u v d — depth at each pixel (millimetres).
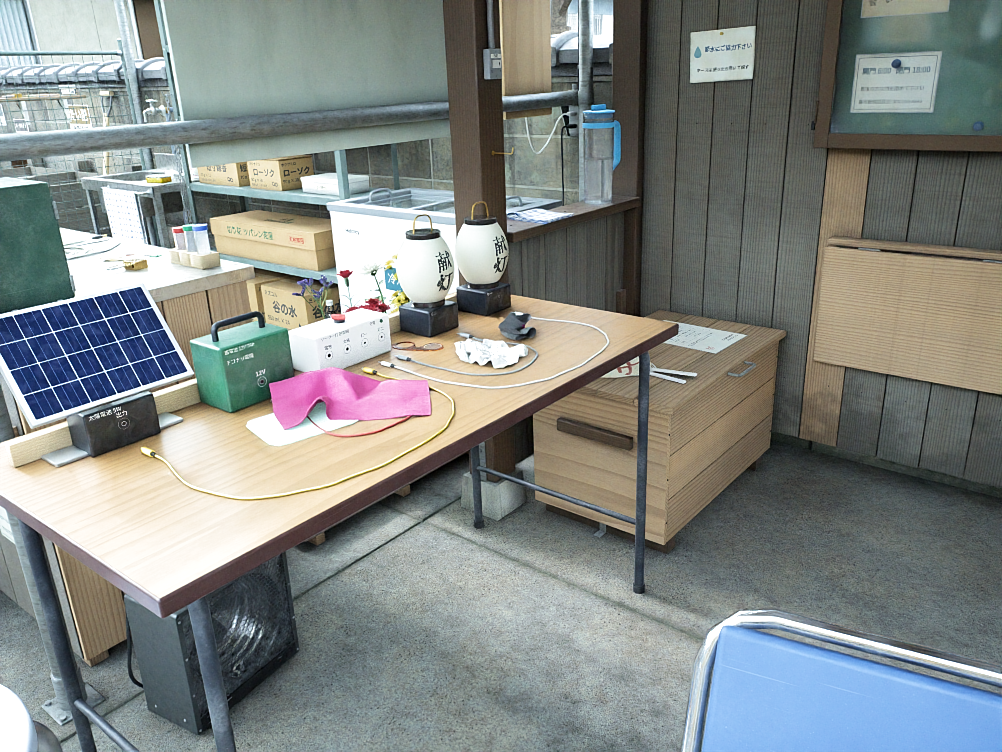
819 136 2331
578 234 2645
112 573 1027
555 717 1727
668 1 2566
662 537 2221
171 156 4668
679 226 2771
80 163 5445
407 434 1371
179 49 1792
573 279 2674
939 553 2243
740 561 2237
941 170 2232
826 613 2018
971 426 2379
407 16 2276
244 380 1489
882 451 2564
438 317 1866
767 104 2469
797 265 2557
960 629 1948
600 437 2224
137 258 2066
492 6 2035
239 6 1882
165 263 2098
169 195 4405
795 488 2604
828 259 2425
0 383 1564
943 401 2406
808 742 735
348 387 1517
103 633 1925
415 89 2351
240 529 1103
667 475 2156
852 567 2194
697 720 788
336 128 2117
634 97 2691
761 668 758
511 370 1642
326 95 2115
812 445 2843
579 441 2305
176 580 997
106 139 1661
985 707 682
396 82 2290
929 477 2624
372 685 1837
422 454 1298
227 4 1858
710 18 2500
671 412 2067
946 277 2241
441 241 1834
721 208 2658
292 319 3921
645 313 2958
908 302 2321
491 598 2120
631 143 2747
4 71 5777
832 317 2469
